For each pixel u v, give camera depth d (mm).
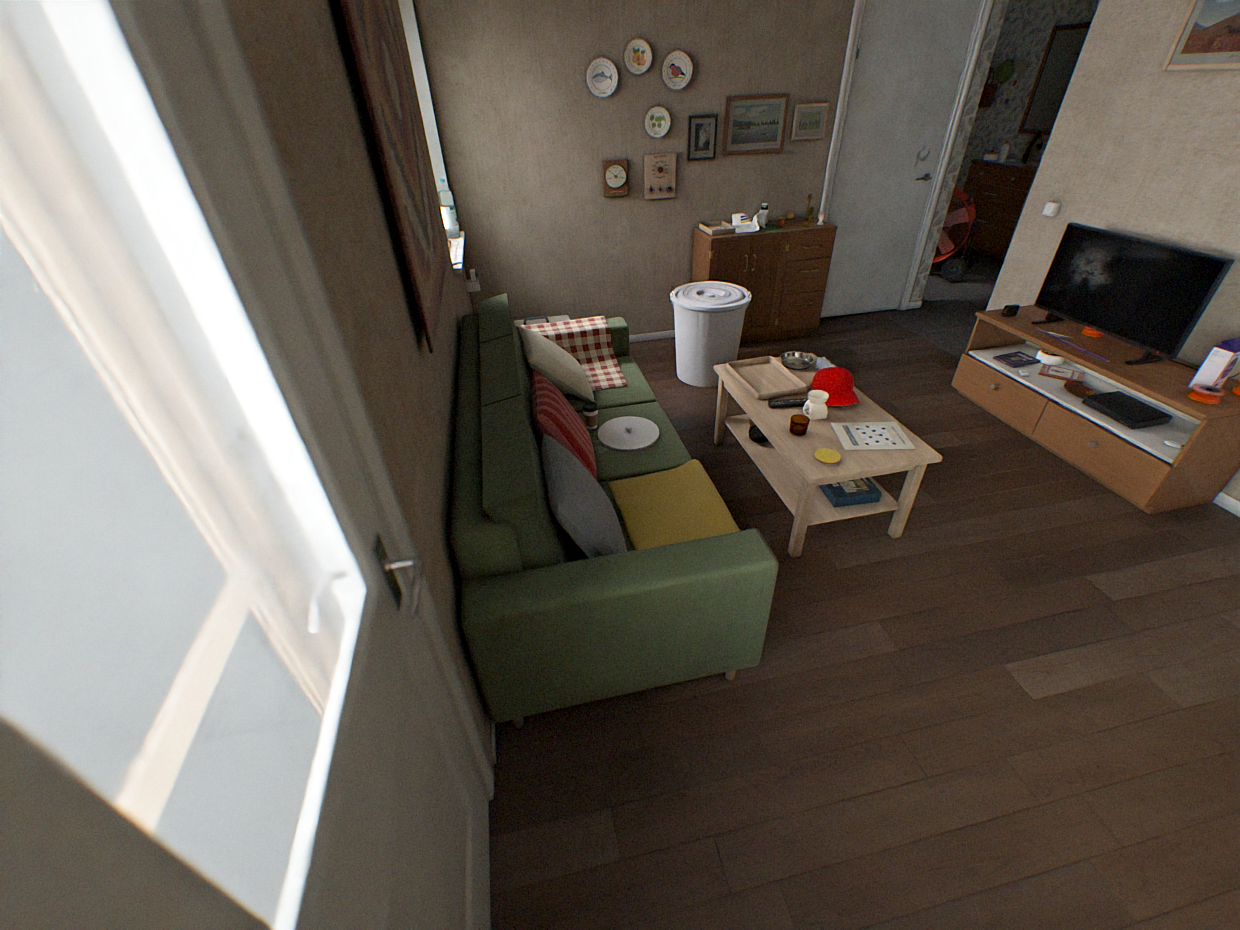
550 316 3937
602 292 3918
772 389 2528
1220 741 1604
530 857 1426
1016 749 1606
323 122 877
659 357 3937
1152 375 2376
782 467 2513
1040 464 2735
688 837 1451
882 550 2287
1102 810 1468
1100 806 1476
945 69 3569
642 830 1468
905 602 2061
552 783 1575
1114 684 1762
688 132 3446
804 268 3769
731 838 1445
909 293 4447
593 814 1504
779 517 2479
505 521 1383
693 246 3853
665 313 4112
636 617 1444
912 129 3740
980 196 5596
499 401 1770
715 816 1489
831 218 3972
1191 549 2230
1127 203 2618
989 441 2916
